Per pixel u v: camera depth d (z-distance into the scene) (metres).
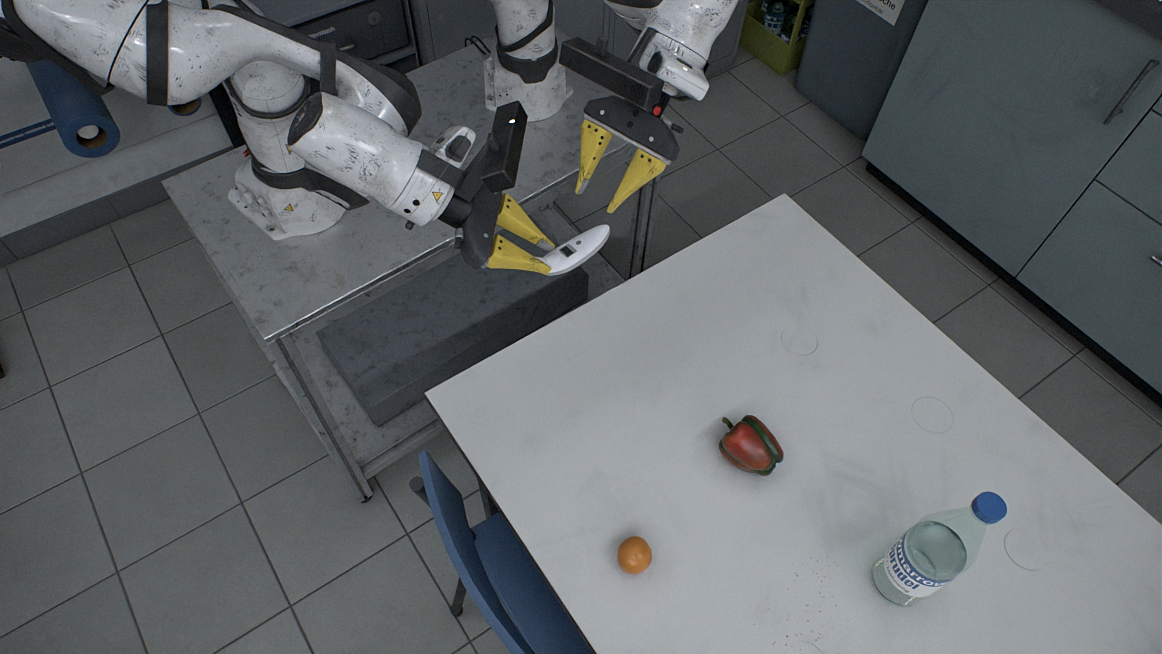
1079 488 1.184
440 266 2.023
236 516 1.898
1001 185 2.114
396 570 1.831
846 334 1.335
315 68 0.928
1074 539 1.139
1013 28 1.884
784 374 1.288
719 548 1.123
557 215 2.278
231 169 1.503
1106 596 1.094
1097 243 1.963
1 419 2.034
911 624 1.068
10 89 1.963
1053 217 2.030
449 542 1.030
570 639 1.320
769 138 2.677
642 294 1.375
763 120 2.728
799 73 2.766
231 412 2.055
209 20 0.858
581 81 1.667
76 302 2.245
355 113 0.860
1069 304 2.112
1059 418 2.087
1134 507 1.169
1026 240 2.130
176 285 2.285
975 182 2.178
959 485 1.183
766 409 1.251
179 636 1.742
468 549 1.154
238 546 1.857
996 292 2.320
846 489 1.176
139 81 0.835
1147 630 1.070
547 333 1.326
